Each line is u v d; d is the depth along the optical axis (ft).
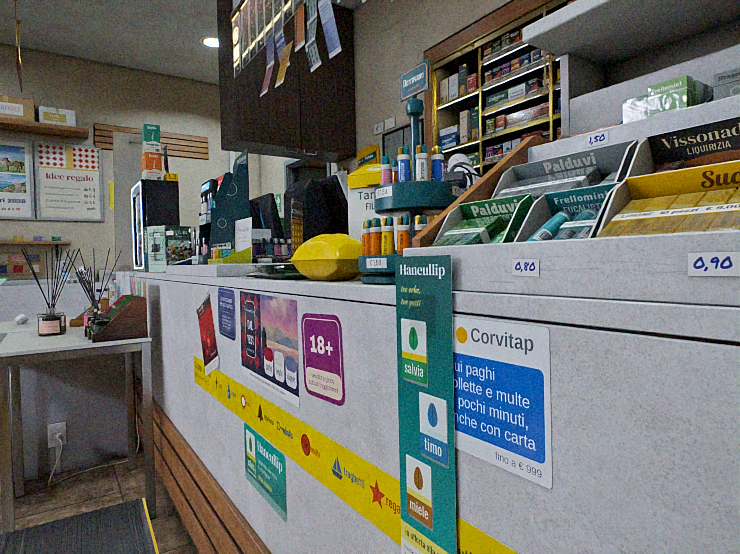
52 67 14.484
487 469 1.560
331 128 12.055
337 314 2.360
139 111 15.872
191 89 16.822
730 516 0.995
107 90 15.330
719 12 2.108
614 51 2.487
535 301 1.382
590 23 2.181
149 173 8.754
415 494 1.860
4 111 13.188
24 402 7.573
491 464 1.545
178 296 5.417
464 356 1.628
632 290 1.164
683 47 2.359
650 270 1.127
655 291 1.119
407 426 1.888
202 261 4.711
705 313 1.020
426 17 10.040
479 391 1.575
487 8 8.649
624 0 1.990
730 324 0.983
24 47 14.076
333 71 12.074
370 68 11.843
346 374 2.306
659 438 1.108
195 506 4.871
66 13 12.247
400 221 2.168
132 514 2.577
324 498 2.546
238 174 4.860
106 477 7.632
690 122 1.707
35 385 7.653
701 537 1.042
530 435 1.410
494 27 8.455
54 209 14.524
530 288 1.414
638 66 2.542
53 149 14.496
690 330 1.046
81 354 5.850
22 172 14.065
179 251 6.654
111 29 13.127
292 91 11.429
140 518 2.533
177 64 15.517
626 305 1.161
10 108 13.264
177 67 15.752
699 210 1.184
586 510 1.269
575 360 1.281
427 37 10.035
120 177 10.668
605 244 1.217
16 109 13.342
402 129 10.819
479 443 1.583
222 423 4.111
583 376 1.263
